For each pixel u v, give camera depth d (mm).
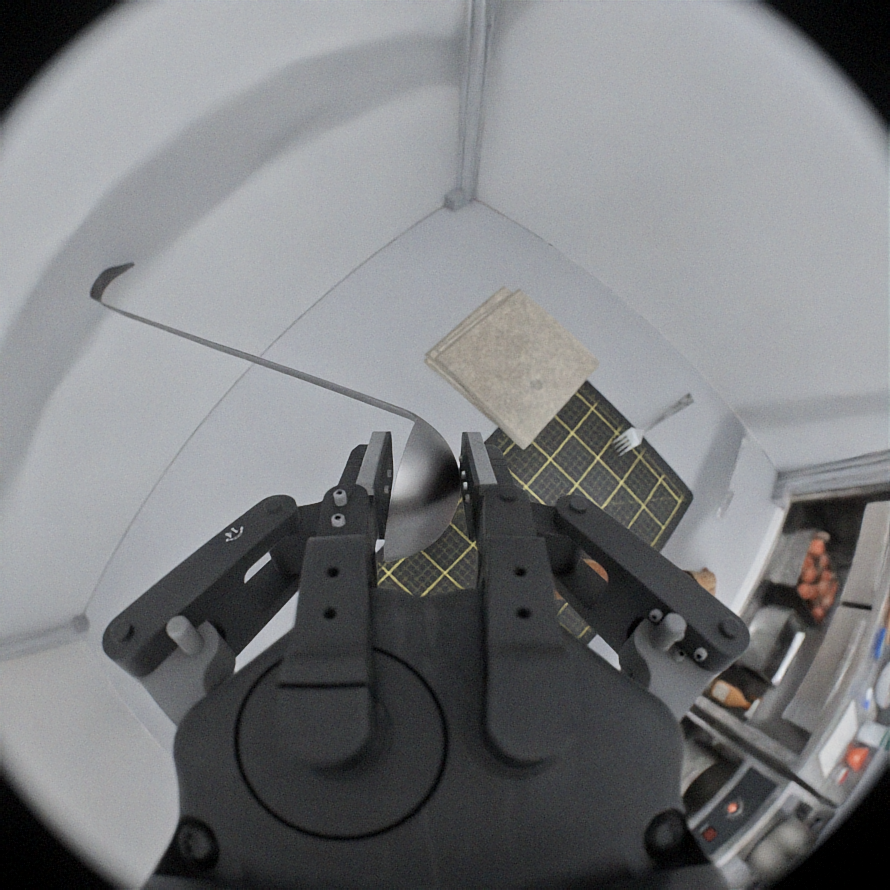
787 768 448
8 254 77
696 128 178
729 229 245
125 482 341
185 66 91
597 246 425
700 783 728
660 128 208
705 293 340
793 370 291
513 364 436
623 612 63
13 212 63
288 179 263
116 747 230
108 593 364
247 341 401
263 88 155
